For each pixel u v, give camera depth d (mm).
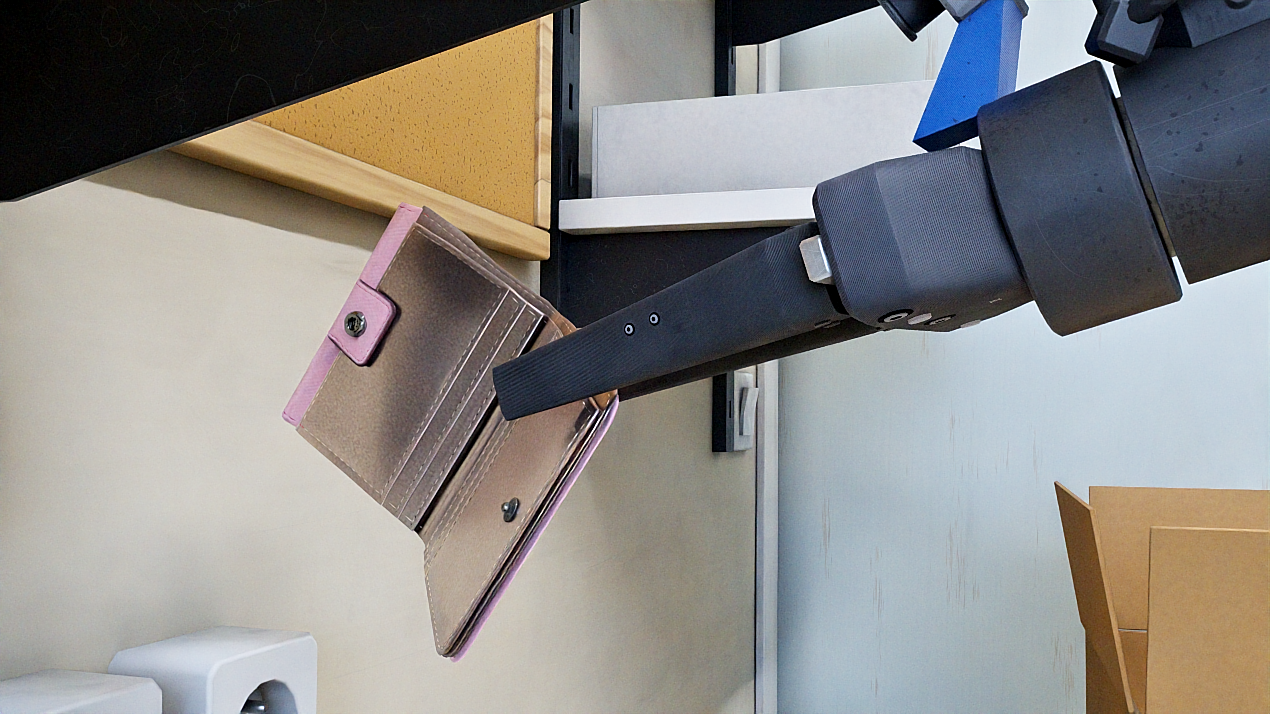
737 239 738
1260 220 263
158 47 304
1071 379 1300
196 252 454
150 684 371
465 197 640
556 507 340
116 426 415
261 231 492
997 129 283
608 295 764
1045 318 287
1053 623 1295
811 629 1388
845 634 1374
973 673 1322
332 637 540
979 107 298
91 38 311
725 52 1175
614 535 896
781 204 709
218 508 466
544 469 344
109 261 412
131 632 421
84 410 401
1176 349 1264
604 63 881
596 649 858
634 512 940
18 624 375
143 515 427
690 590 1088
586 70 846
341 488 547
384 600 583
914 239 267
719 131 749
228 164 461
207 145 437
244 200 482
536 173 727
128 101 307
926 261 267
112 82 309
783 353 354
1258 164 257
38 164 315
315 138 508
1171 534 662
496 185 677
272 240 499
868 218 268
